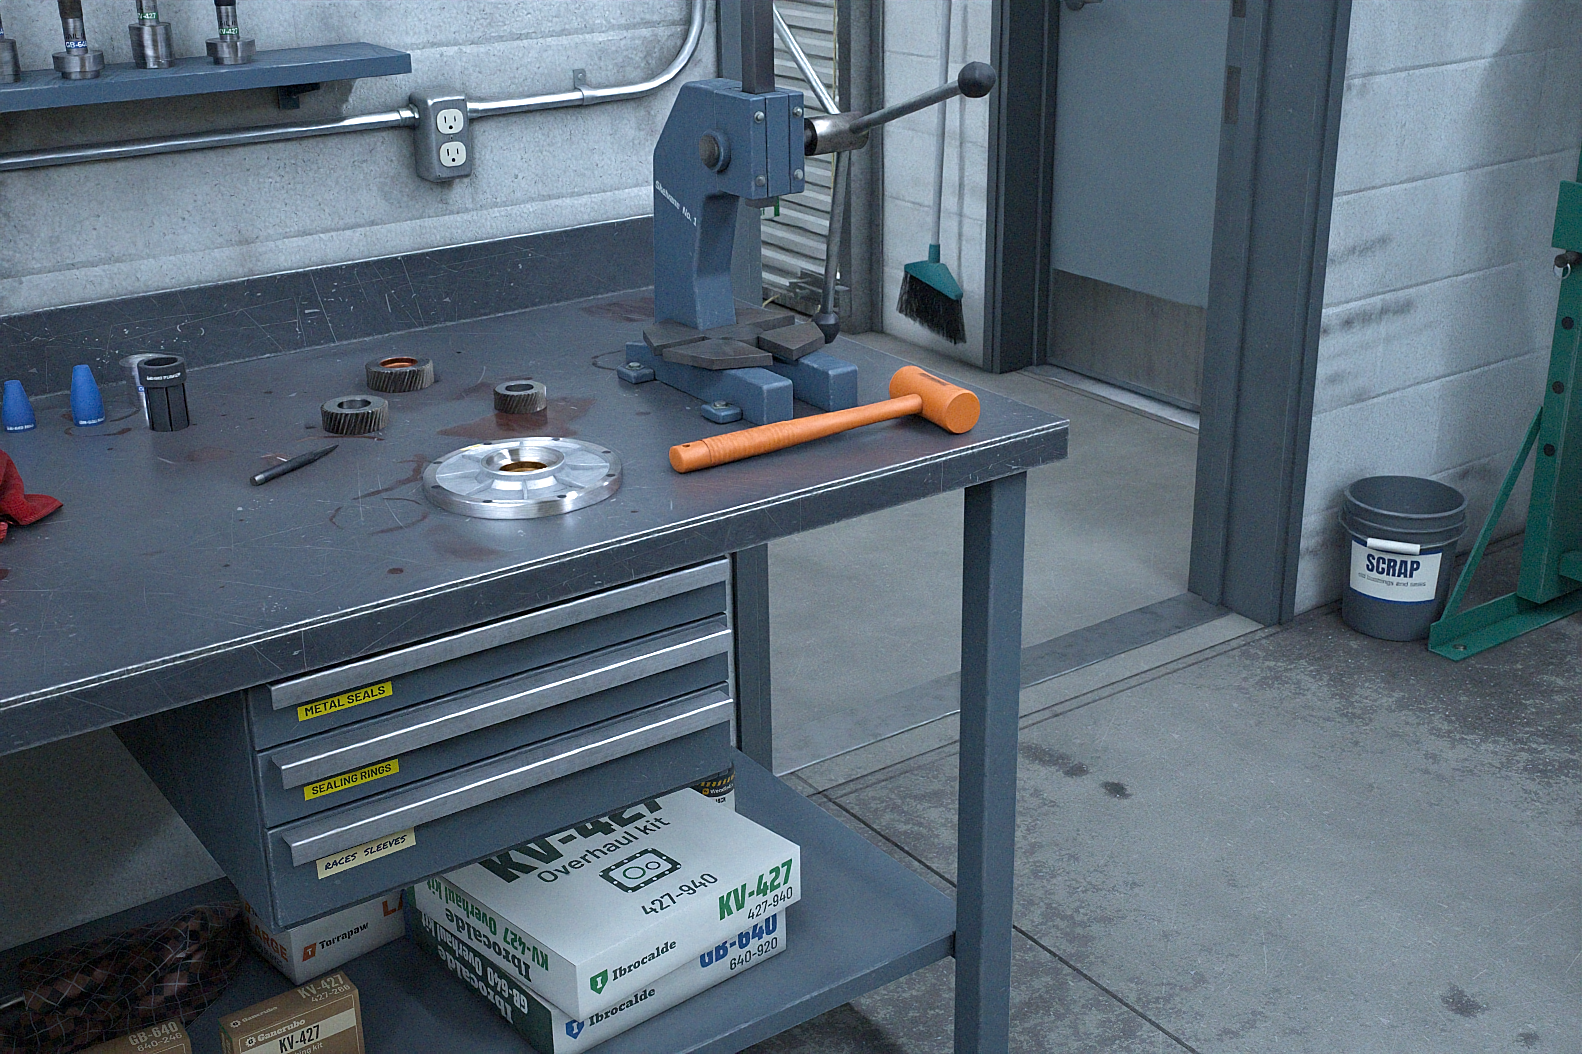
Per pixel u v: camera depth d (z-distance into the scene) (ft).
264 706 5.109
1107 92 15.534
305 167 7.205
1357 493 11.637
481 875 6.888
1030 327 16.739
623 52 7.855
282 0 6.969
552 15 7.618
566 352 7.324
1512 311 12.182
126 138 6.794
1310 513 11.570
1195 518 11.946
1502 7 11.179
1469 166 11.455
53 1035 6.730
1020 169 16.112
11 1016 6.955
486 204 7.695
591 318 7.789
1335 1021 7.956
